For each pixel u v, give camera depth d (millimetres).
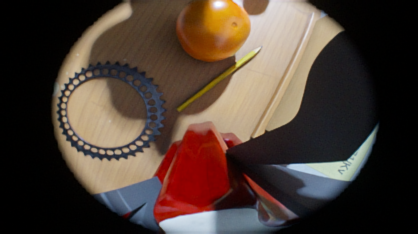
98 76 159
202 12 104
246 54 179
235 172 50
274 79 187
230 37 119
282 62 185
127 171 179
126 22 157
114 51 160
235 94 183
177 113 178
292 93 160
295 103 146
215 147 80
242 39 130
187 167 61
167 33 165
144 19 160
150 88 168
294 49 185
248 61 180
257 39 178
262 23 176
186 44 127
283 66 186
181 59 171
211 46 122
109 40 158
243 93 184
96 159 172
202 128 146
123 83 166
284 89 177
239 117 187
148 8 158
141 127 175
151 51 166
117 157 173
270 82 187
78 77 157
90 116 166
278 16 178
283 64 186
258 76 184
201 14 105
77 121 164
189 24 111
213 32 112
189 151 81
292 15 179
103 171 175
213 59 141
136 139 173
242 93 184
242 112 187
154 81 170
